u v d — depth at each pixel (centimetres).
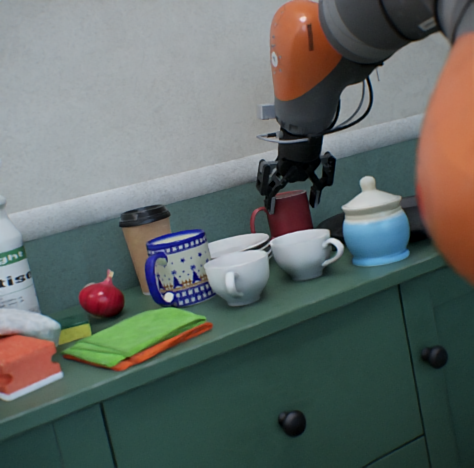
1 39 114.2
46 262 119.0
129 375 81.2
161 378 84.5
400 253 105.9
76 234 121.3
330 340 97.0
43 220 117.9
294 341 94.0
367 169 152.8
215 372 88.2
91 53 121.6
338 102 119.4
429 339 106.3
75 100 120.5
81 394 78.5
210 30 132.8
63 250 120.3
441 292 107.2
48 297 119.3
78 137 120.9
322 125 115.6
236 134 136.3
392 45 91.0
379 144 153.7
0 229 102.5
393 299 102.4
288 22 106.4
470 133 41.2
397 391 103.4
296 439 94.7
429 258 104.1
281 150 120.8
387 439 102.8
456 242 42.1
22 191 116.6
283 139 119.5
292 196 127.5
